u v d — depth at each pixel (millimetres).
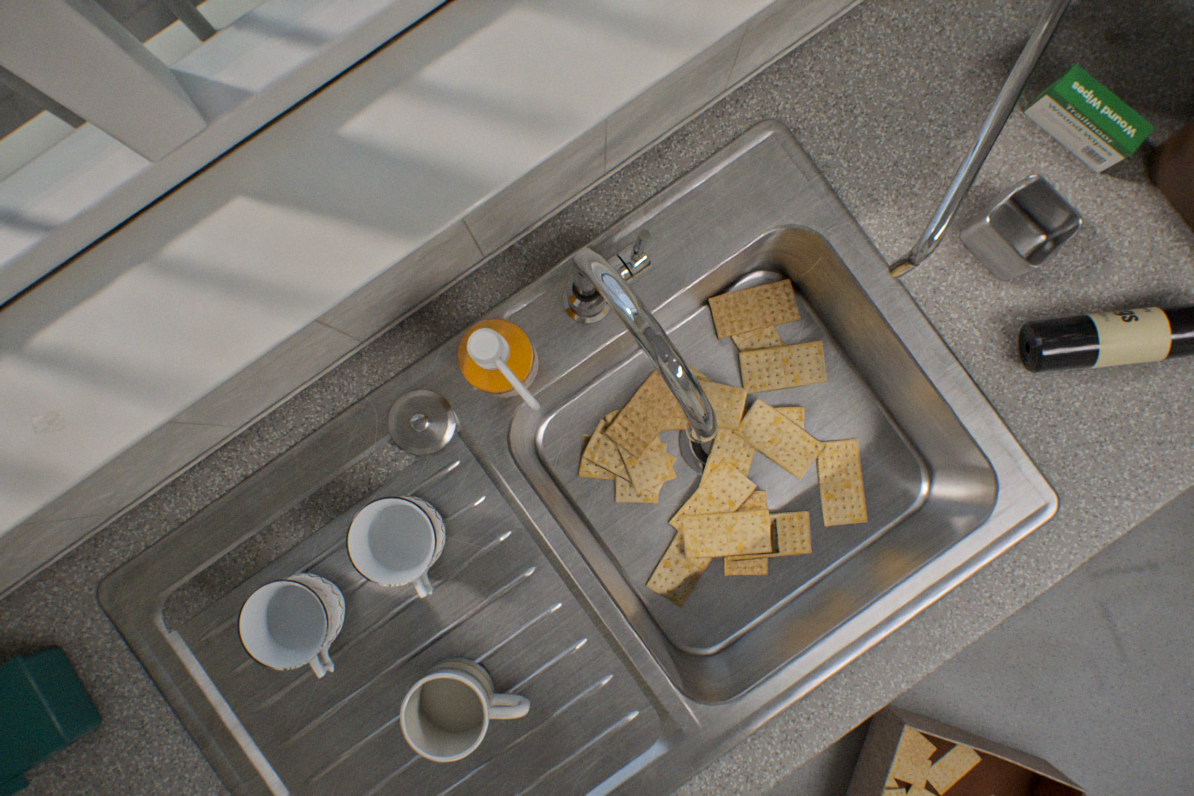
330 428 1118
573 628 1116
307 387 1124
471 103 884
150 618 1109
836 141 1139
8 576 1065
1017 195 1114
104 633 1111
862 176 1137
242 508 1115
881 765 1869
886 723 1918
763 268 1297
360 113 883
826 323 1289
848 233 1131
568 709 1110
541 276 1127
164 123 779
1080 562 1117
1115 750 2005
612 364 1281
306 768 1108
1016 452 1119
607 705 1112
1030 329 1088
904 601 1112
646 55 886
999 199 1075
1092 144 1098
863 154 1138
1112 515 1120
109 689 1108
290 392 1121
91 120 718
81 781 1103
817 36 1144
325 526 1121
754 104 1140
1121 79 1143
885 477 1291
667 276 1128
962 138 1139
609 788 1103
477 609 1114
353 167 881
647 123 1053
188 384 872
